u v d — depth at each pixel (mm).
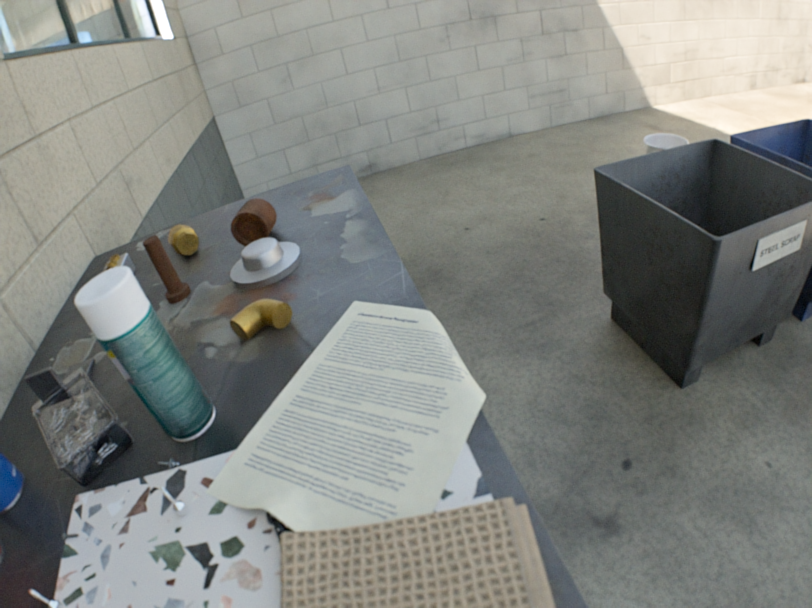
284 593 291
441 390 443
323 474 387
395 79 3212
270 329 583
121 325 361
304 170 3392
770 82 4102
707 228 1686
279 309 567
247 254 685
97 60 1198
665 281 1266
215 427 458
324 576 301
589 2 3225
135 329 371
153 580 317
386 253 682
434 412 422
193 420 440
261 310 570
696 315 1170
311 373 498
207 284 722
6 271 645
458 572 289
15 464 452
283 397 475
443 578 287
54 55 920
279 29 2791
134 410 502
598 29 3371
